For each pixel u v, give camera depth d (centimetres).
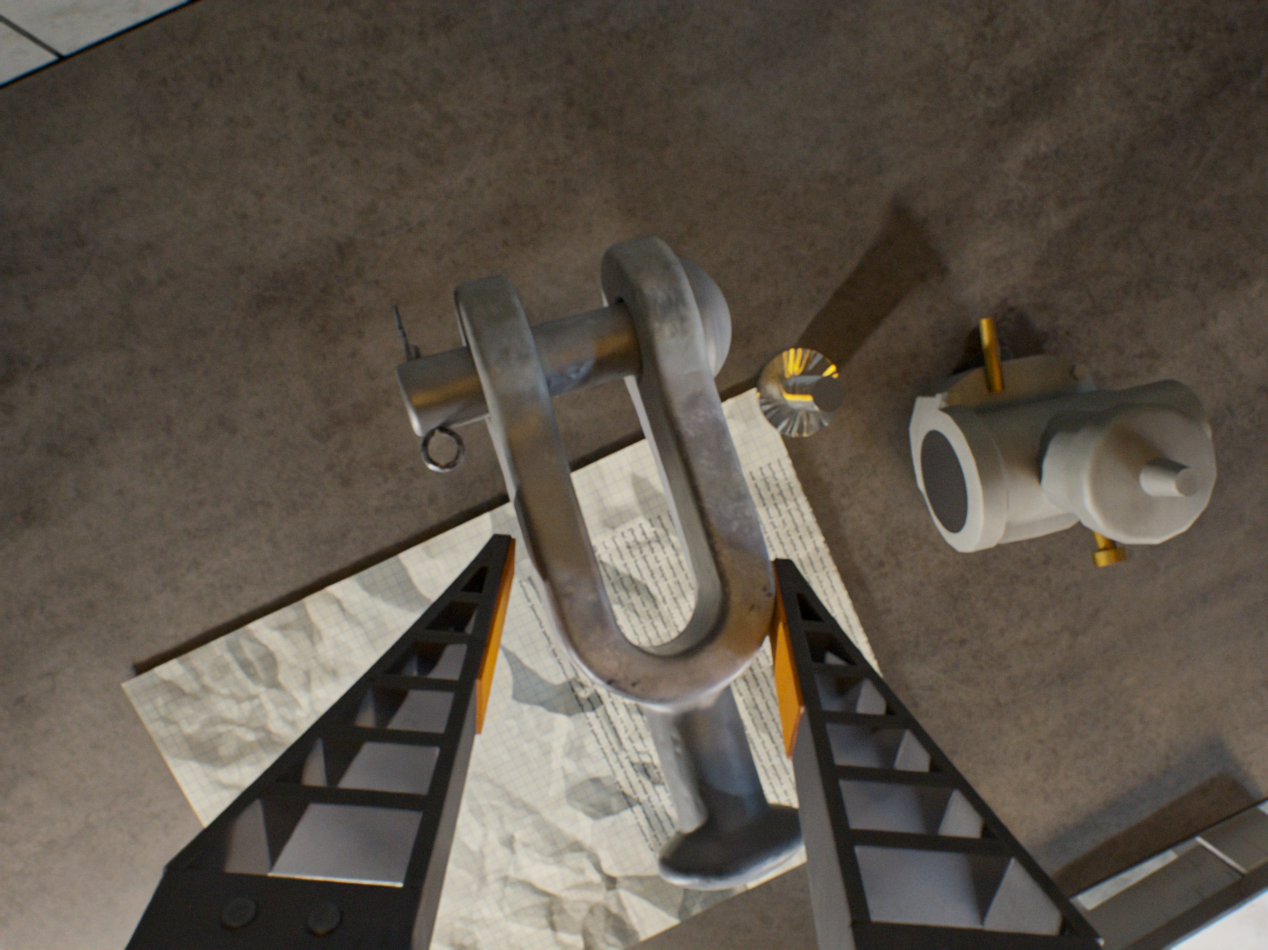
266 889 12.7
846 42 45.5
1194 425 34.6
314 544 46.3
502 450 19.7
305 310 44.7
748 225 46.2
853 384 47.8
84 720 46.3
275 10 42.9
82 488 44.8
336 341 45.1
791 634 18.7
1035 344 48.3
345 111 43.7
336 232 44.4
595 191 45.3
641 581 47.9
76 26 40.5
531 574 47.3
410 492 46.4
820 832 15.0
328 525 46.2
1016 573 50.1
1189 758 52.6
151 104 42.9
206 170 43.5
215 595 46.1
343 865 14.7
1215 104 47.7
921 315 47.7
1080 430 35.7
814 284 46.9
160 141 43.1
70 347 43.9
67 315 43.7
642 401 21.7
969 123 46.6
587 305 46.0
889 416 48.2
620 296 21.3
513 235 45.2
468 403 20.2
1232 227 48.7
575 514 19.3
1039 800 52.0
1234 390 49.9
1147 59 47.0
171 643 46.2
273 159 43.7
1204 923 50.5
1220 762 52.8
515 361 18.9
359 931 12.3
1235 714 52.5
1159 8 46.8
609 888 50.0
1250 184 48.4
